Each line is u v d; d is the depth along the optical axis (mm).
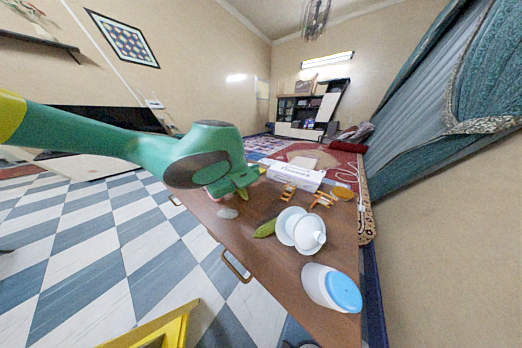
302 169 456
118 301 541
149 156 143
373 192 818
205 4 1693
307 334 468
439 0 1577
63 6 1020
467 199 424
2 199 1131
